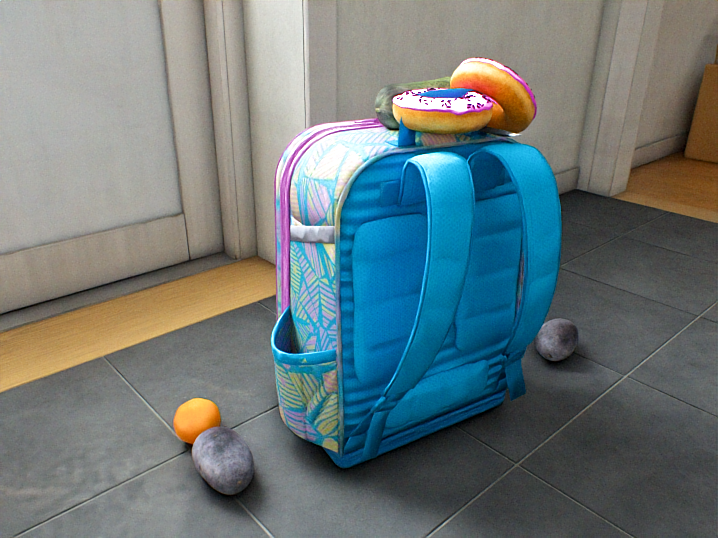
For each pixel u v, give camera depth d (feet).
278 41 3.624
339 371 2.224
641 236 4.987
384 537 2.166
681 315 3.736
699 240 4.922
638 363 3.235
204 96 3.995
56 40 3.337
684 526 2.231
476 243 2.312
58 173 3.568
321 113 3.661
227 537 2.157
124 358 3.209
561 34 5.202
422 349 2.028
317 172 2.116
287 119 3.771
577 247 4.745
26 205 3.505
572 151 5.990
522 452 2.584
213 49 3.831
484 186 2.241
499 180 2.309
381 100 2.236
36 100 3.366
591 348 3.366
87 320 3.577
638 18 5.308
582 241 4.865
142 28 3.627
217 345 3.341
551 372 3.143
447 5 4.150
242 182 4.211
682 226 5.224
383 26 3.823
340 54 3.665
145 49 3.678
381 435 2.308
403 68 4.059
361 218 2.044
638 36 5.350
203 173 4.173
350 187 1.974
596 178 6.002
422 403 2.435
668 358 3.283
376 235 2.051
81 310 3.689
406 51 4.028
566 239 4.901
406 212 2.134
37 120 3.401
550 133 5.600
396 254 2.128
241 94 3.986
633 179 6.588
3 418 2.743
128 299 3.831
